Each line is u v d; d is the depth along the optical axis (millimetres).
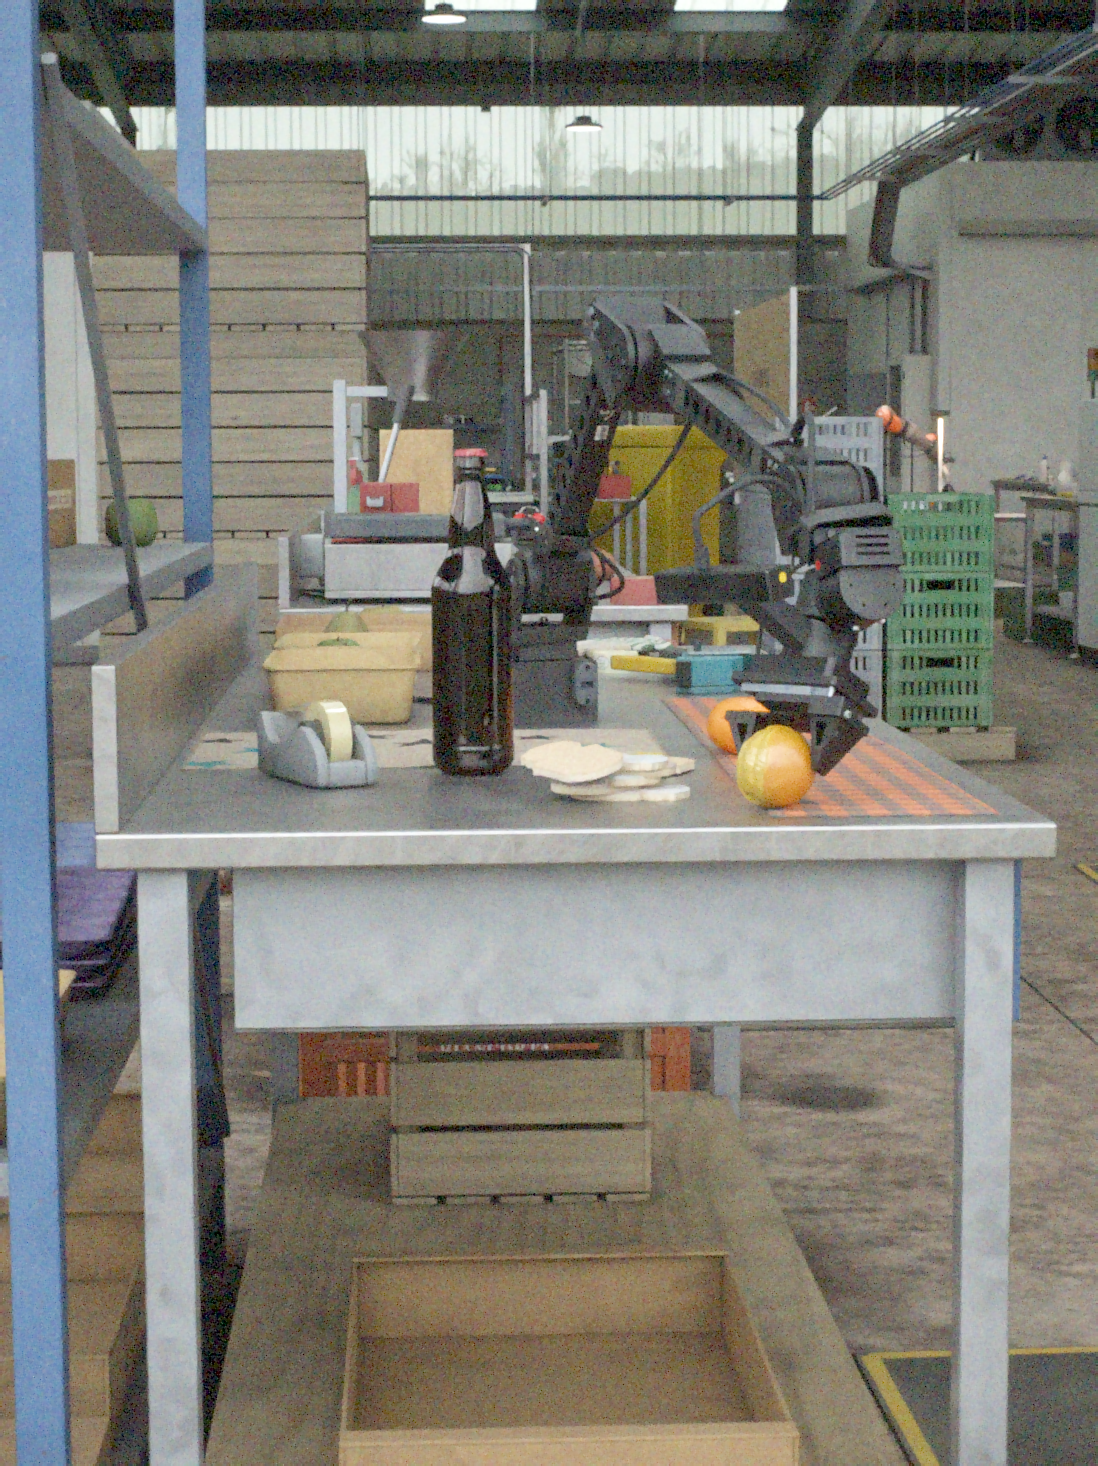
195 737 2937
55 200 3190
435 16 20924
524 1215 3579
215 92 28647
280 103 28542
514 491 16741
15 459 2228
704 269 29055
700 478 18676
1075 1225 4398
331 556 5355
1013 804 2357
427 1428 2789
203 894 3867
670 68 28657
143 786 2406
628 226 28953
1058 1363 3716
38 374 2223
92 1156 4111
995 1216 2294
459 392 28744
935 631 11338
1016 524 23957
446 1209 3610
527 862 2228
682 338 2693
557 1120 3627
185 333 4059
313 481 10580
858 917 2320
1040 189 23685
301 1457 2724
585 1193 3649
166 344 10519
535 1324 3079
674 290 27277
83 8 23730
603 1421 2806
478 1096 3619
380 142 28754
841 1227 4397
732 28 24487
